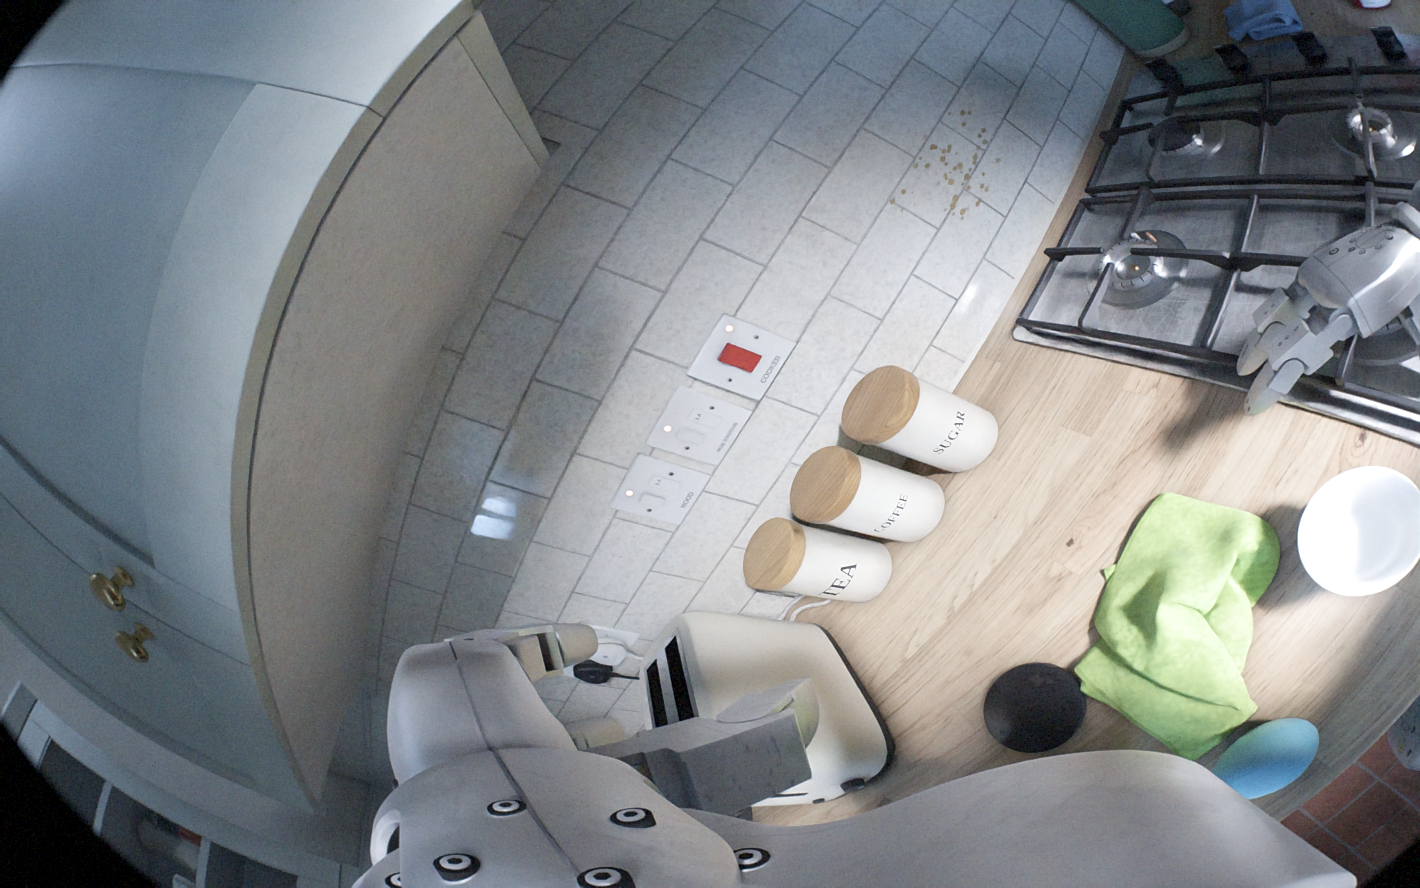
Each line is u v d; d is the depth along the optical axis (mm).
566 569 561
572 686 631
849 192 498
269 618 206
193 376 132
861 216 511
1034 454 455
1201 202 356
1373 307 128
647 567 588
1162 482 322
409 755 55
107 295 104
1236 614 205
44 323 82
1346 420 196
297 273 152
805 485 530
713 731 97
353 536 378
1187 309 350
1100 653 281
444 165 222
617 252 462
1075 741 253
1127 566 306
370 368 285
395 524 486
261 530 188
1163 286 379
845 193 497
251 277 131
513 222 425
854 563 522
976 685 363
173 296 118
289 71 102
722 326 504
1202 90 344
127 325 115
